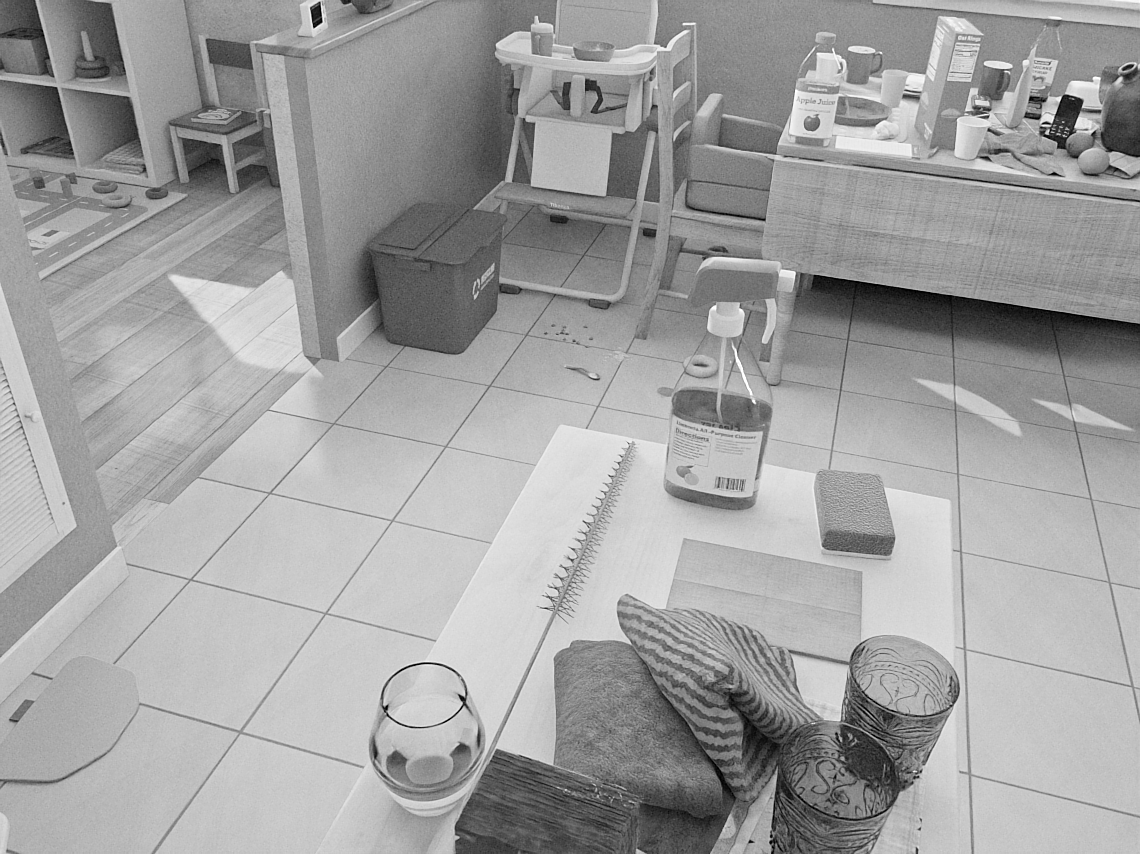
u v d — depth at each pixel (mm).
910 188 2513
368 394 2905
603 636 902
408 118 3203
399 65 3072
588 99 3452
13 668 1944
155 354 3050
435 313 3036
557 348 3173
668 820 701
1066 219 2447
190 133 4093
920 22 3413
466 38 3532
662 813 702
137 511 2427
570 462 1123
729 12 3569
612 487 1067
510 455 2679
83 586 2097
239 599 2191
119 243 3711
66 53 4052
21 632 1964
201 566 2275
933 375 3117
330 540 2365
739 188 2899
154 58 4016
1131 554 2429
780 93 3667
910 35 3443
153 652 2055
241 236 3803
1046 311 3521
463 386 2961
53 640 2039
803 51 3568
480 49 3676
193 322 3227
